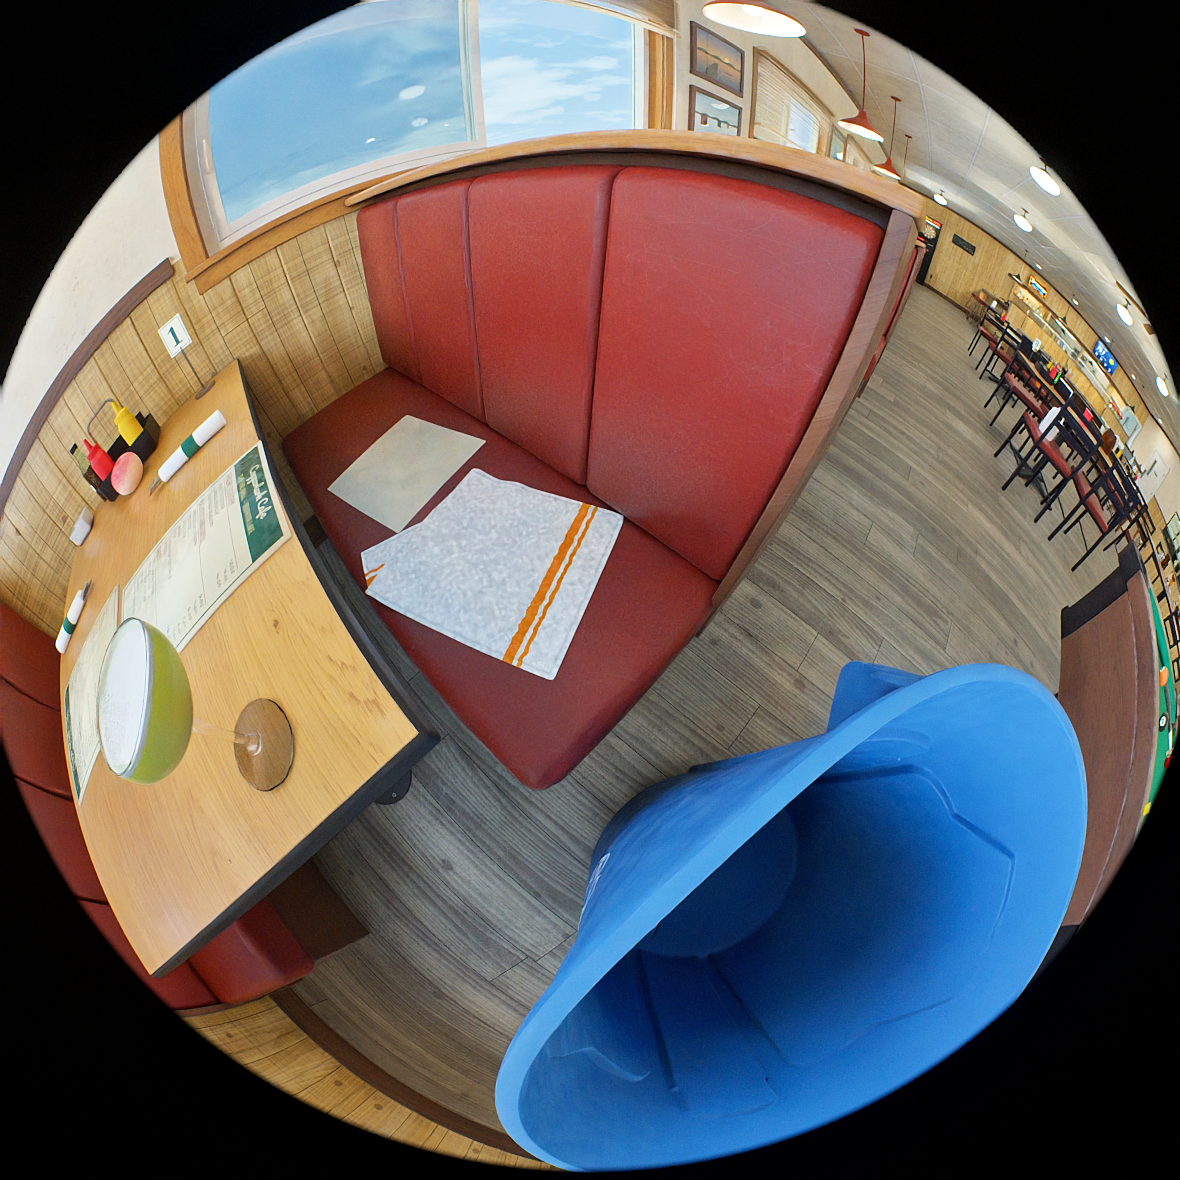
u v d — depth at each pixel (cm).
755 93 73.8
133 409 38.8
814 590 107.1
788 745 31.6
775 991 31.5
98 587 25.1
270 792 17.0
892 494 128.8
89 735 12.9
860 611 102.7
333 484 71.5
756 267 24.9
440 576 59.0
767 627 101.6
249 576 25.9
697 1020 28.4
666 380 40.5
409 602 56.7
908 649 94.8
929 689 17.2
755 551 44.9
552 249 37.0
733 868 66.4
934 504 127.0
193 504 31.2
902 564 111.2
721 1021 27.0
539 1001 10.2
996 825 19.8
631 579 58.8
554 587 57.8
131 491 35.6
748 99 78.9
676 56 45.0
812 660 95.8
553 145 23.5
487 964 55.0
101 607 23.3
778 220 20.1
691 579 58.6
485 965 54.8
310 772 18.2
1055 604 95.7
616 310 38.3
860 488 129.7
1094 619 34.0
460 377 70.8
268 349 66.1
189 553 27.2
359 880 64.4
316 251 57.3
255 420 40.4
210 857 12.6
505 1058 6.8
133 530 30.7
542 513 65.0
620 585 58.3
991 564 110.1
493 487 67.7
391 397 87.6
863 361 25.3
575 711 48.7
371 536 64.0
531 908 65.0
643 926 12.3
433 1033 37.2
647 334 37.9
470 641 53.4
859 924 34.5
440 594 57.4
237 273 44.0
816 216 17.9
